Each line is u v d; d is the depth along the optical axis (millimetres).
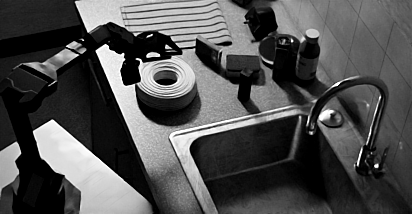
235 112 2637
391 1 2346
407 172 2434
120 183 2517
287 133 2679
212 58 2751
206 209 2391
